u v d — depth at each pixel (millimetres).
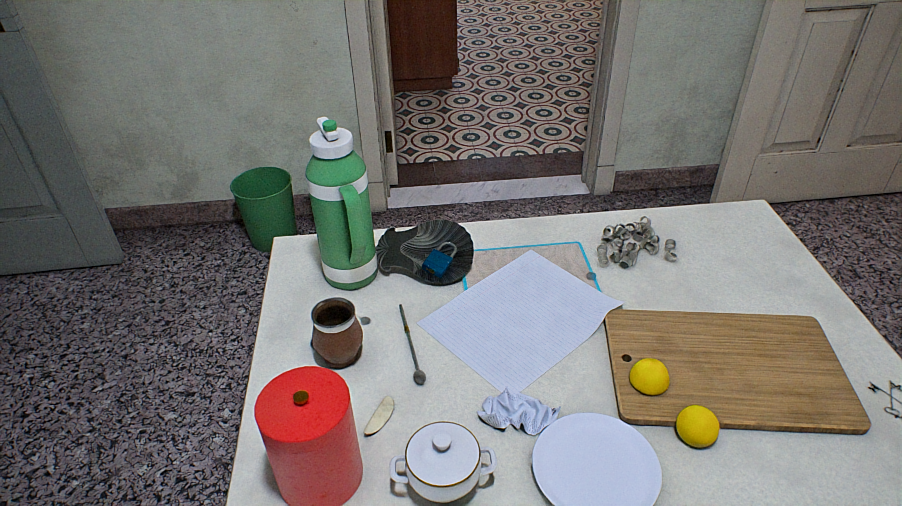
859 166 2558
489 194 2725
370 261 1120
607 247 1190
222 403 1895
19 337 2120
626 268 1162
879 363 985
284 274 1172
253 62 2220
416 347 1027
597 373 979
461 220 2584
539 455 855
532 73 3677
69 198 2197
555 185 2770
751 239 1228
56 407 1894
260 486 842
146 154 2393
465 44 4036
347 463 784
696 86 2458
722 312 1076
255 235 2393
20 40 1863
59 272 2375
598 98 2507
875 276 2280
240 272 2357
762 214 1290
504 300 1103
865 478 836
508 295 1112
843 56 2255
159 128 2334
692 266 1169
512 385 963
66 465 1743
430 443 794
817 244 2426
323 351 959
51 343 2096
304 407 748
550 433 881
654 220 1280
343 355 963
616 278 1148
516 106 3359
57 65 2156
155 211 2532
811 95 2331
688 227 1261
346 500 818
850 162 2540
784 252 1196
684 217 1287
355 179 1007
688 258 1187
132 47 2146
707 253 1198
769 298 1101
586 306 1089
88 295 2274
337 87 2309
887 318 2119
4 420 1862
